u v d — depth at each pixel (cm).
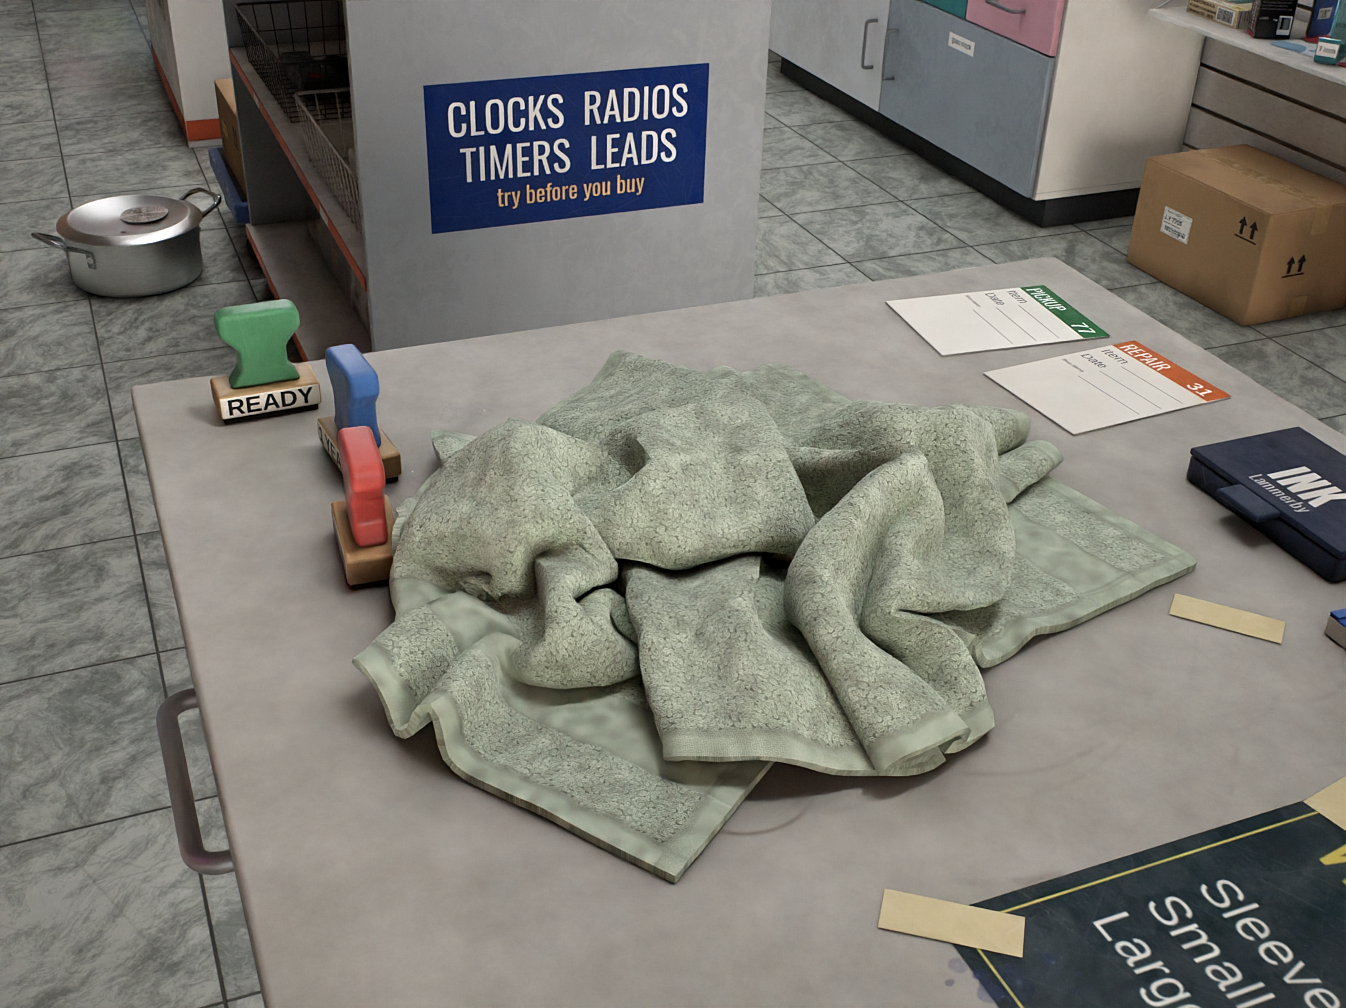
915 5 396.1
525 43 190.6
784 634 63.5
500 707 60.2
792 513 65.8
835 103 458.1
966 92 381.3
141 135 412.6
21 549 234.7
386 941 50.6
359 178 191.5
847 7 429.4
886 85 417.1
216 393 80.9
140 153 399.5
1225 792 58.4
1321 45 298.0
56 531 239.5
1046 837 55.9
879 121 435.5
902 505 64.7
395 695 59.2
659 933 51.3
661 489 64.7
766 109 452.3
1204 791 58.4
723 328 94.3
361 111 186.9
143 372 288.7
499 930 51.2
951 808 57.1
